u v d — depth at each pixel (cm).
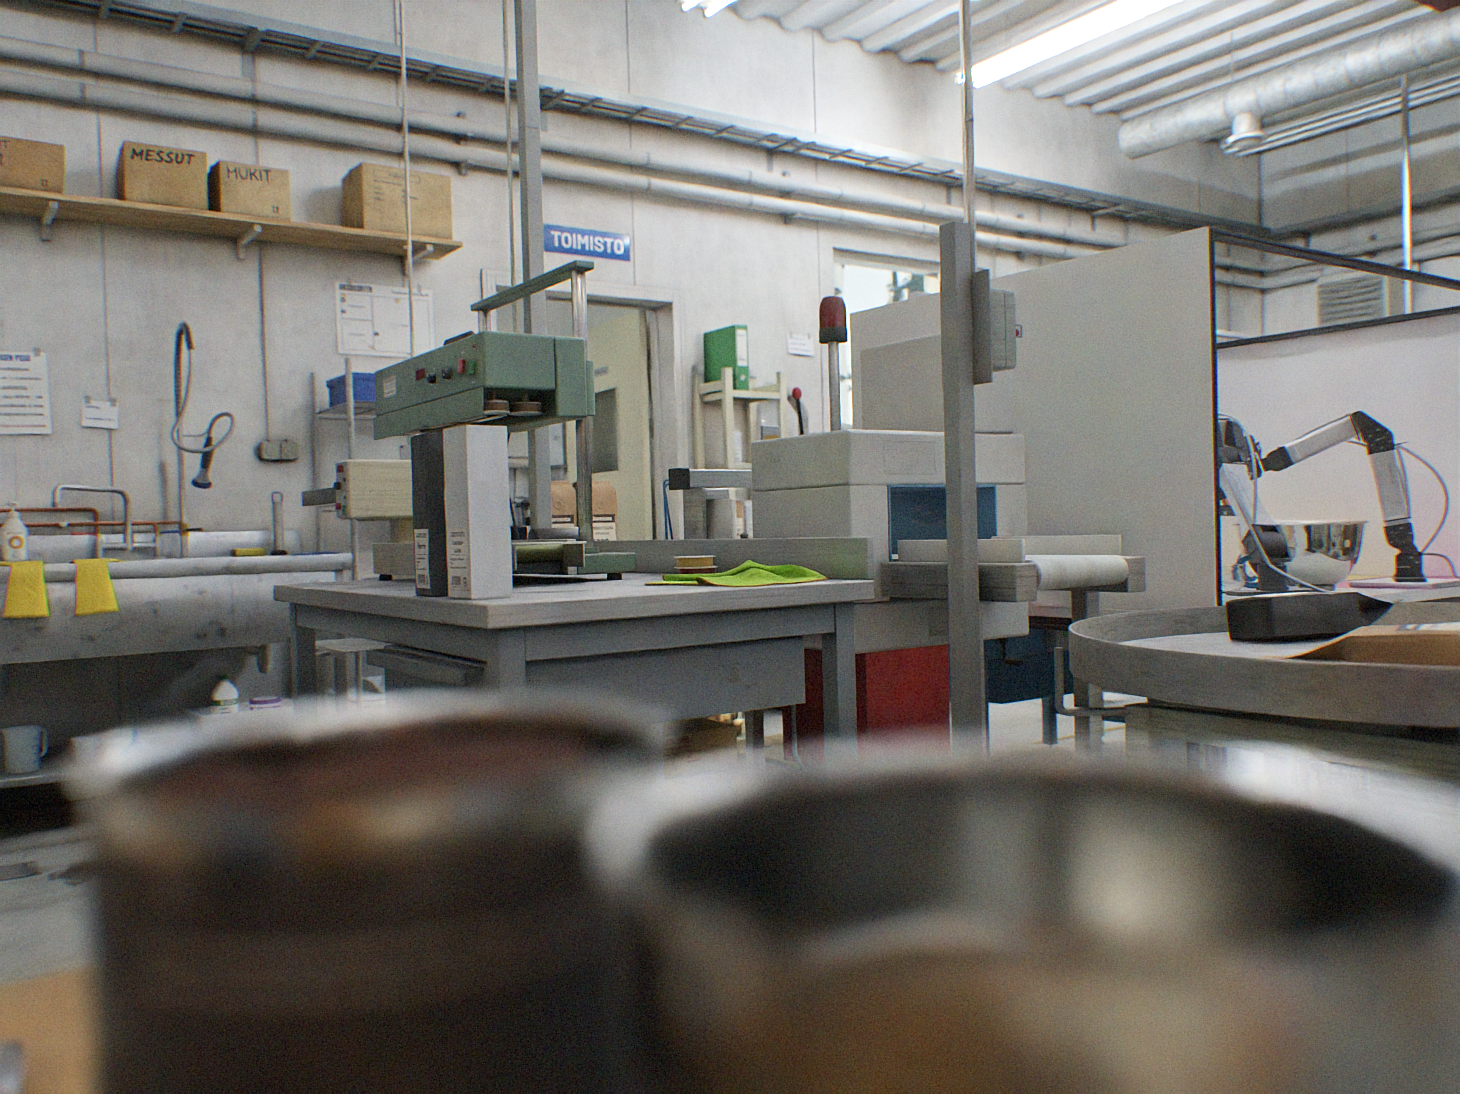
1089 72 708.4
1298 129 741.4
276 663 484.7
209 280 470.7
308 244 487.2
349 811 17.2
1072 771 19.3
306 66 492.1
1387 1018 10.4
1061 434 273.8
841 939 19.4
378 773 20.9
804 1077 10.9
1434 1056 10.8
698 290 601.4
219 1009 17.3
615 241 574.1
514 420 229.6
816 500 219.7
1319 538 296.4
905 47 671.8
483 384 207.3
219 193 445.9
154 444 459.3
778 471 228.9
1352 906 16.1
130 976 18.0
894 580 212.7
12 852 370.3
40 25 438.0
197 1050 17.3
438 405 223.6
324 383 495.9
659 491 604.7
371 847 17.2
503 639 162.0
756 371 621.7
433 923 17.5
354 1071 17.2
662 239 589.4
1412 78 742.6
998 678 403.5
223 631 409.9
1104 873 19.2
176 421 463.7
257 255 481.0
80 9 442.6
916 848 19.7
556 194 556.6
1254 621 187.1
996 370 196.2
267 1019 17.1
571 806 18.8
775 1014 11.1
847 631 196.5
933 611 223.5
